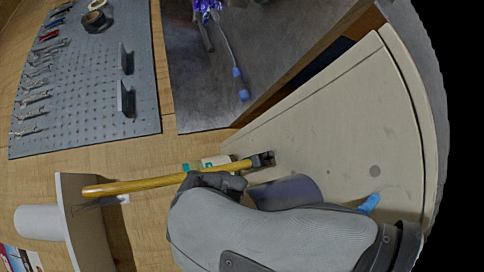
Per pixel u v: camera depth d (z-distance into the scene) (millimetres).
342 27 135
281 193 157
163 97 592
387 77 68
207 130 585
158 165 528
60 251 384
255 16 283
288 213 53
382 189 81
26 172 429
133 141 535
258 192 163
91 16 563
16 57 528
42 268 335
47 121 478
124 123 545
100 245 378
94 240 358
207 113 578
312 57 208
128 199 481
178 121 554
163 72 620
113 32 620
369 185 96
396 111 66
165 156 539
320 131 154
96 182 473
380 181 84
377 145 88
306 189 158
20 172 422
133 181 224
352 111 110
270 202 149
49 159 464
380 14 103
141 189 223
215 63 585
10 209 367
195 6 572
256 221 56
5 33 549
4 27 542
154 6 725
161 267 440
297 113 187
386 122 77
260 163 252
